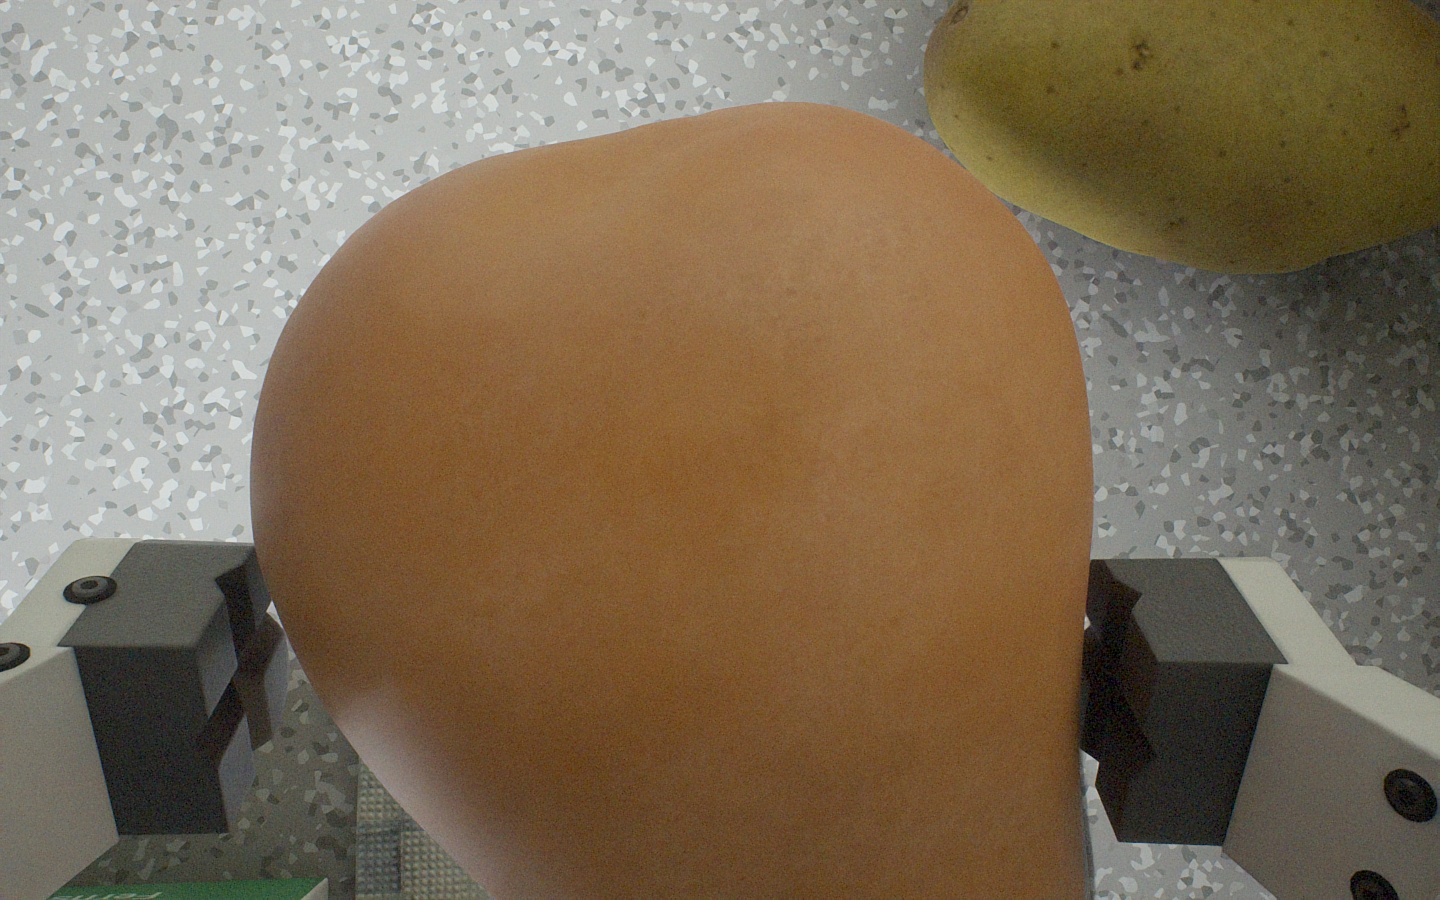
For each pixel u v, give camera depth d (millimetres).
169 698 92
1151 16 222
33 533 251
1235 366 274
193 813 97
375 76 268
